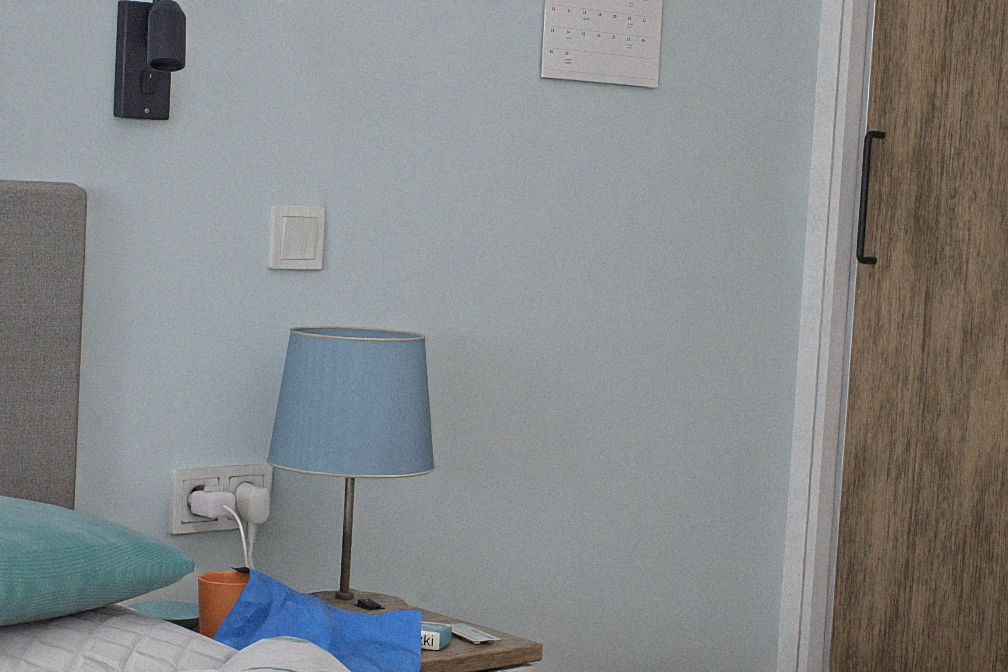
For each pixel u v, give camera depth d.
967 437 3.354
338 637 2.532
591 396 3.226
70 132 2.580
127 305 2.658
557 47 3.097
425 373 2.713
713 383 3.409
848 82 3.466
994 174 3.311
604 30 3.158
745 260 3.432
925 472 3.413
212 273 2.740
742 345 3.447
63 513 2.152
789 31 3.450
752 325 3.459
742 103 3.390
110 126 2.617
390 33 2.897
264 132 2.773
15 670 1.994
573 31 3.116
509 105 3.056
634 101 3.226
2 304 2.480
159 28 2.393
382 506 2.969
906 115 3.430
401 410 2.661
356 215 2.888
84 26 2.579
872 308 3.484
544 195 3.119
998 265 3.308
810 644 3.542
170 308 2.702
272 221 2.788
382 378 2.648
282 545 2.858
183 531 2.737
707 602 3.451
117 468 2.672
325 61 2.828
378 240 2.918
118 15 2.602
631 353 3.275
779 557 3.562
